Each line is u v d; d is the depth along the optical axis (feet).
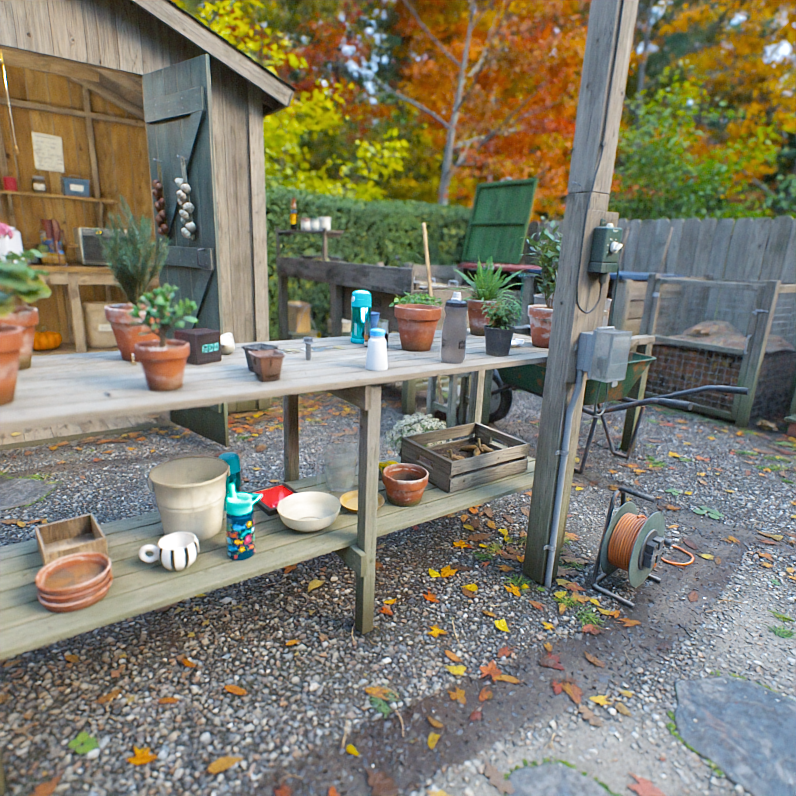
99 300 15.632
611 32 4.789
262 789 3.829
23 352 4.264
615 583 6.392
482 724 4.401
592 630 5.540
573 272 5.390
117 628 5.314
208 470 5.404
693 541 7.408
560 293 5.546
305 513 5.557
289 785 3.859
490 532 7.399
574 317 5.338
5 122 13.570
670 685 4.925
